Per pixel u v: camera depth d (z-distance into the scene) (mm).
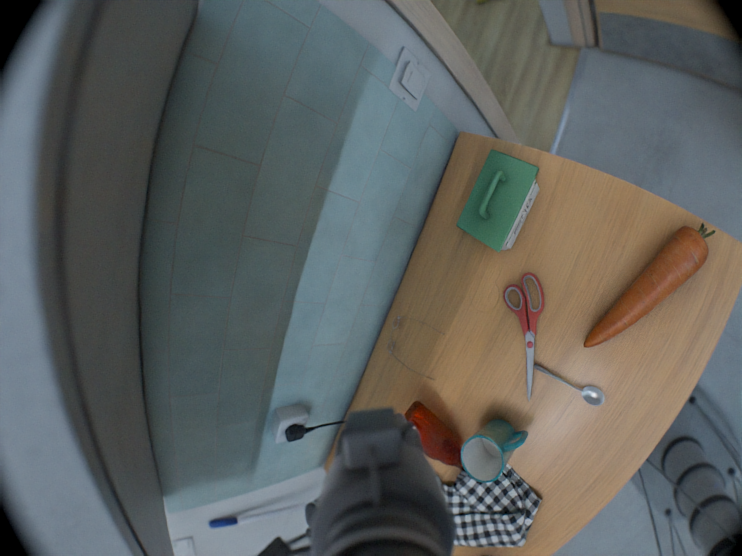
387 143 460
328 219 456
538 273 429
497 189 427
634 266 309
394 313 668
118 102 73
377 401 689
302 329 528
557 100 1096
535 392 415
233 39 235
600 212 351
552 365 398
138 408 253
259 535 844
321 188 420
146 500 189
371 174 470
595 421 332
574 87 1019
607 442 312
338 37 312
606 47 836
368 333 679
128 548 86
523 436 369
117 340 147
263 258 407
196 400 421
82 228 65
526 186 390
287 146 351
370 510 104
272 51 272
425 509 112
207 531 615
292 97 320
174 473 443
